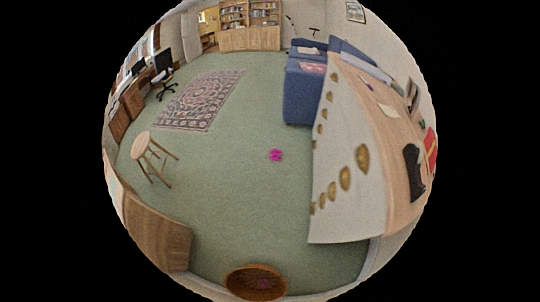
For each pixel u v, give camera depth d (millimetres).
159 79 1659
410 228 225
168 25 1713
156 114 1724
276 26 2585
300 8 2219
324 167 757
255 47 3152
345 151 492
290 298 389
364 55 857
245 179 1105
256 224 884
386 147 241
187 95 1941
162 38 1913
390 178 194
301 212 932
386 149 237
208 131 1431
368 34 796
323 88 930
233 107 1664
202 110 1653
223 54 3320
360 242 699
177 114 1647
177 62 2886
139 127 1573
